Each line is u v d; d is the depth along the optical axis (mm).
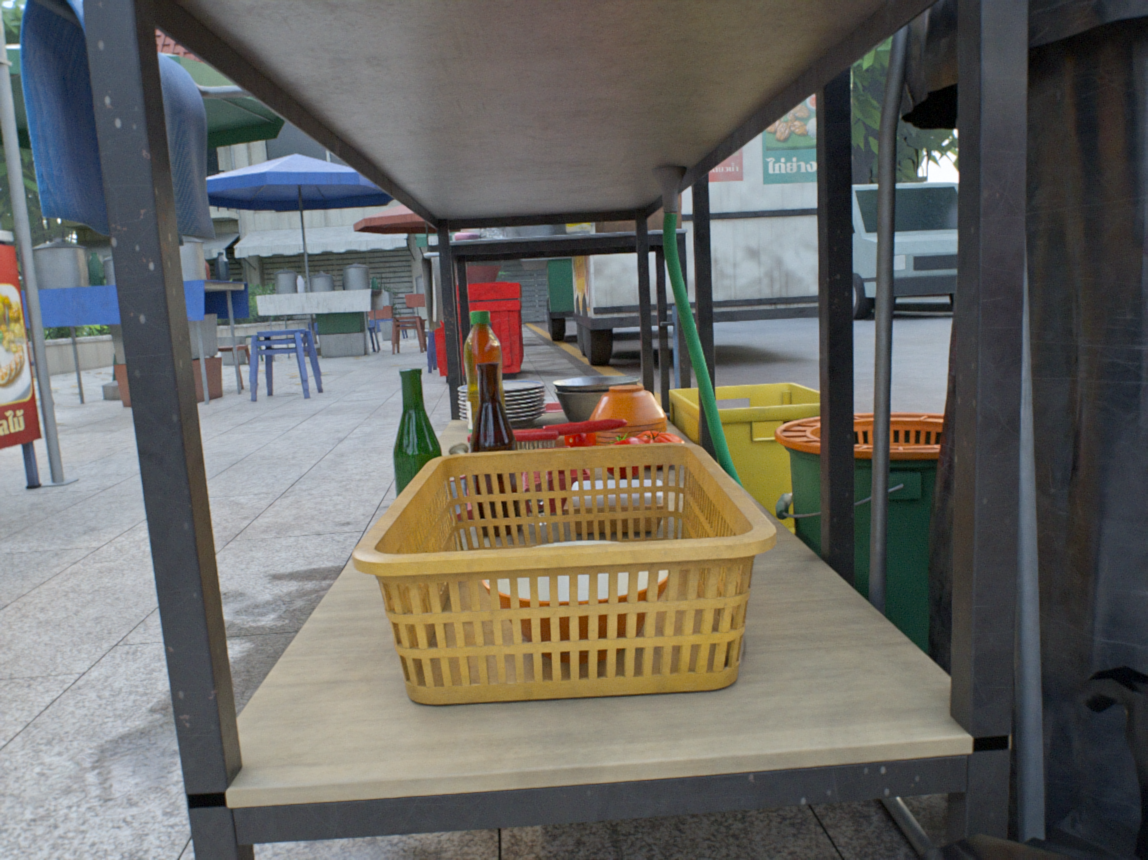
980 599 517
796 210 5342
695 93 910
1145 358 522
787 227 5372
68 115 554
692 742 542
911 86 673
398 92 837
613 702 602
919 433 1182
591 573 581
